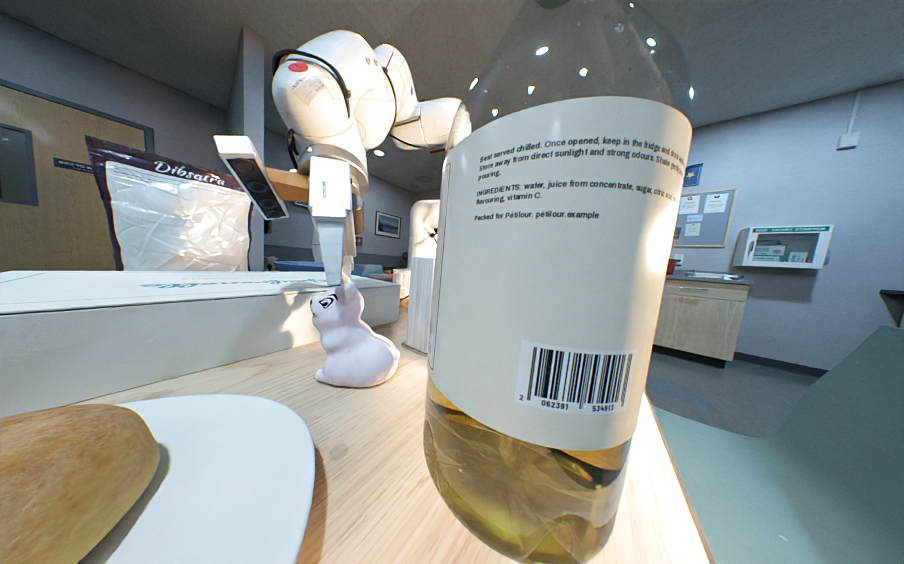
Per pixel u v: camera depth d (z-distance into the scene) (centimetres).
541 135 6.1
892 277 158.0
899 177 155.9
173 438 10.2
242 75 158.2
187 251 40.1
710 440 47.5
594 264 6.0
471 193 7.6
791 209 184.6
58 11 151.7
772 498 35.6
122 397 14.2
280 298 21.7
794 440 41.2
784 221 186.9
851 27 126.6
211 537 6.8
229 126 234.5
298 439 10.1
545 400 6.6
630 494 10.4
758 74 159.1
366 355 17.2
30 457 6.1
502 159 6.8
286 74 18.0
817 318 177.6
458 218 8.2
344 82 19.8
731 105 188.5
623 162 5.8
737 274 203.8
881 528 28.6
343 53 20.6
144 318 15.1
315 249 190.0
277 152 291.7
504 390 7.0
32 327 12.0
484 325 7.3
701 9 123.5
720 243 209.6
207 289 20.5
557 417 6.5
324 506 8.9
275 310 21.5
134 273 26.7
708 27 132.0
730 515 32.7
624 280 6.1
